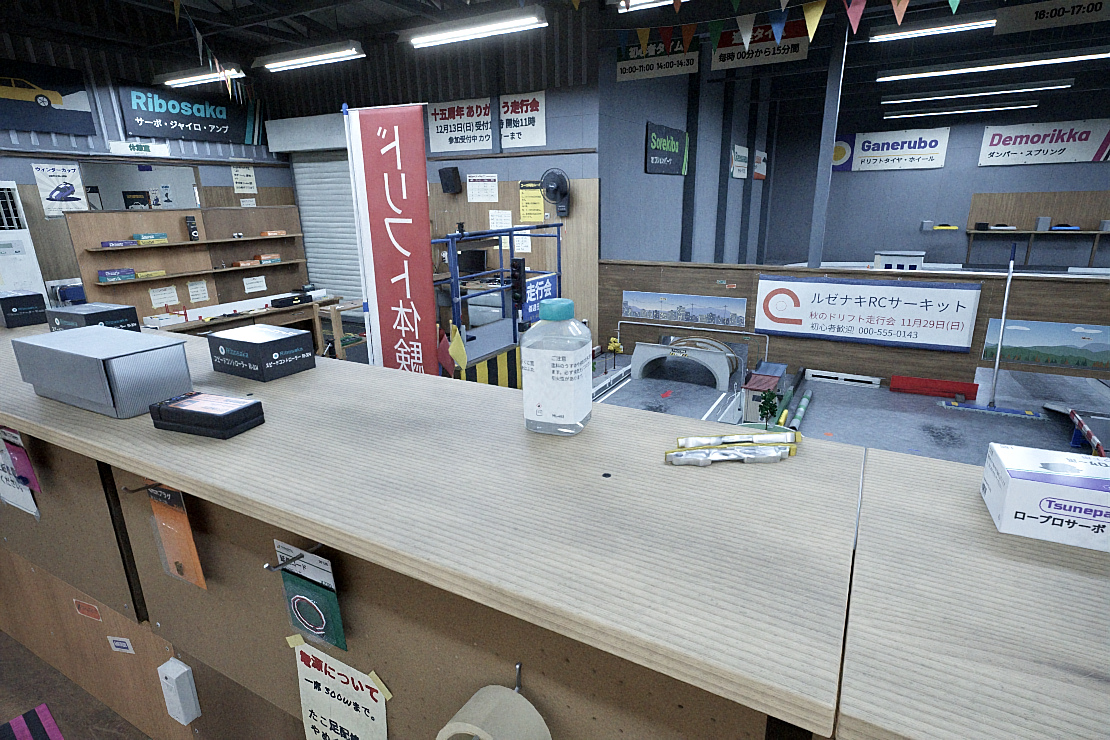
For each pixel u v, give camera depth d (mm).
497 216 6626
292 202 8123
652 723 476
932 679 272
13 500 1060
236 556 736
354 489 456
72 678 1169
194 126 6861
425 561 367
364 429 574
